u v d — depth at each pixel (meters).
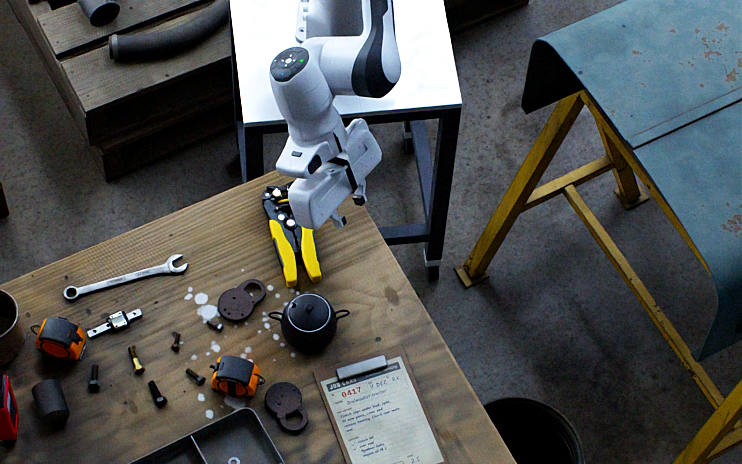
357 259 3.364
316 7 3.665
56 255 4.321
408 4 3.816
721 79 3.403
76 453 3.159
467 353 4.227
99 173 4.435
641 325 4.276
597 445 4.124
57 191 4.407
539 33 4.679
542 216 4.413
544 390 4.187
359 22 3.663
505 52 4.647
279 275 3.343
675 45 3.447
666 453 4.119
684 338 4.263
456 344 4.238
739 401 3.651
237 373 3.167
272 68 2.976
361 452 3.172
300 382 3.239
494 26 4.686
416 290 4.304
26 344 3.259
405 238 4.140
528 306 4.292
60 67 4.261
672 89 3.390
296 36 3.755
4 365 3.237
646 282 4.333
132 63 4.246
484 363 4.216
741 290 3.265
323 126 3.008
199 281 3.332
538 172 4.036
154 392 3.207
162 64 4.247
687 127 3.348
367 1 3.007
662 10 3.499
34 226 4.358
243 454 3.164
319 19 3.673
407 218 4.399
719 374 4.220
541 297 4.305
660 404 4.178
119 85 4.215
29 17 4.388
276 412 3.194
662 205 3.705
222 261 3.353
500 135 4.523
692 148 3.327
